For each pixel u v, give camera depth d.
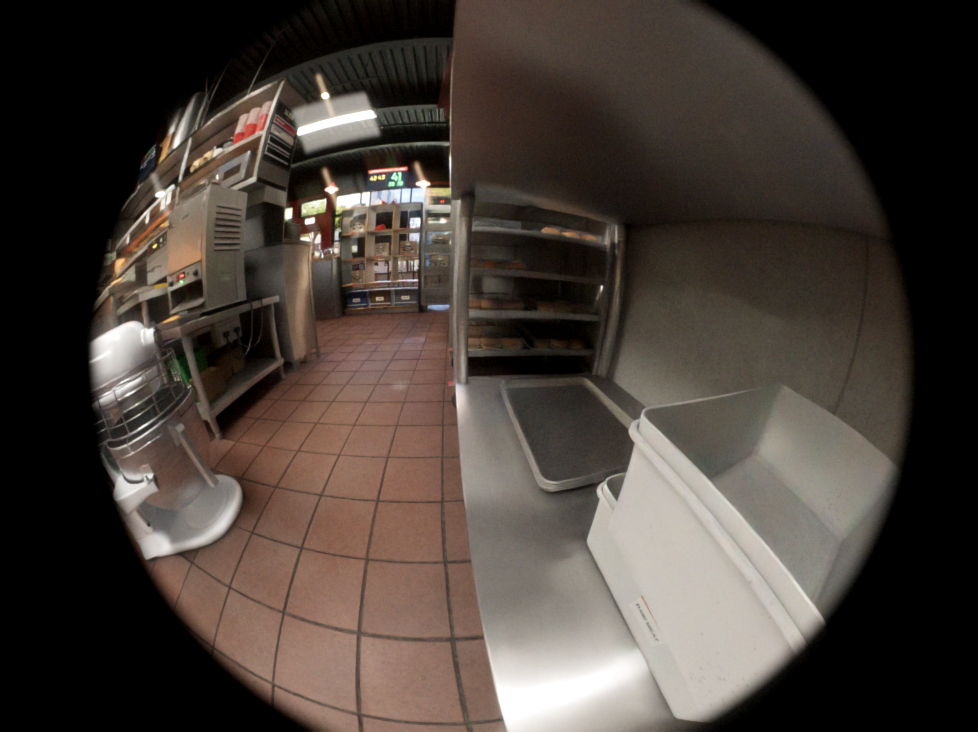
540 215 1.110
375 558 0.421
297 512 0.465
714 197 0.317
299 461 0.652
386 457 0.779
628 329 0.907
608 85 0.135
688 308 0.601
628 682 0.091
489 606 0.227
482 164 0.416
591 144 0.286
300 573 0.305
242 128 0.371
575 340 1.148
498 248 1.384
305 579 0.297
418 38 0.918
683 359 0.634
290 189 4.168
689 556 0.098
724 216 0.382
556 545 0.329
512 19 0.060
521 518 0.383
